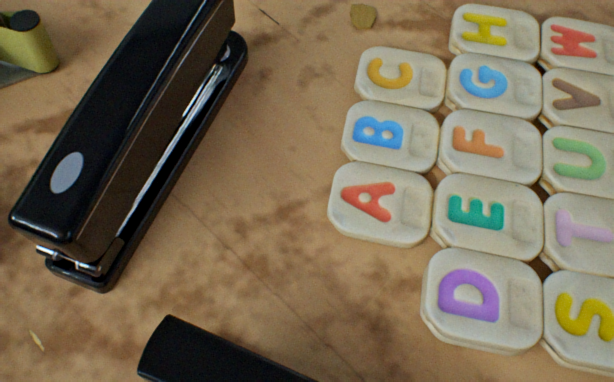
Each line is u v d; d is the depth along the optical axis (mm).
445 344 399
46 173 353
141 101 375
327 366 388
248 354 331
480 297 397
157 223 440
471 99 488
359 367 388
